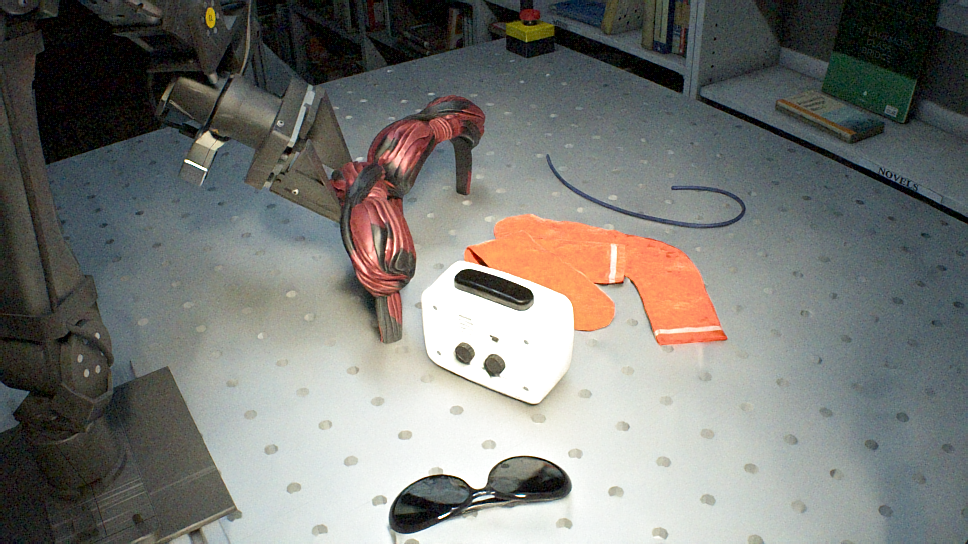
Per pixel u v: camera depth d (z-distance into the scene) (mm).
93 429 515
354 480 608
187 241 926
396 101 1274
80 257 905
